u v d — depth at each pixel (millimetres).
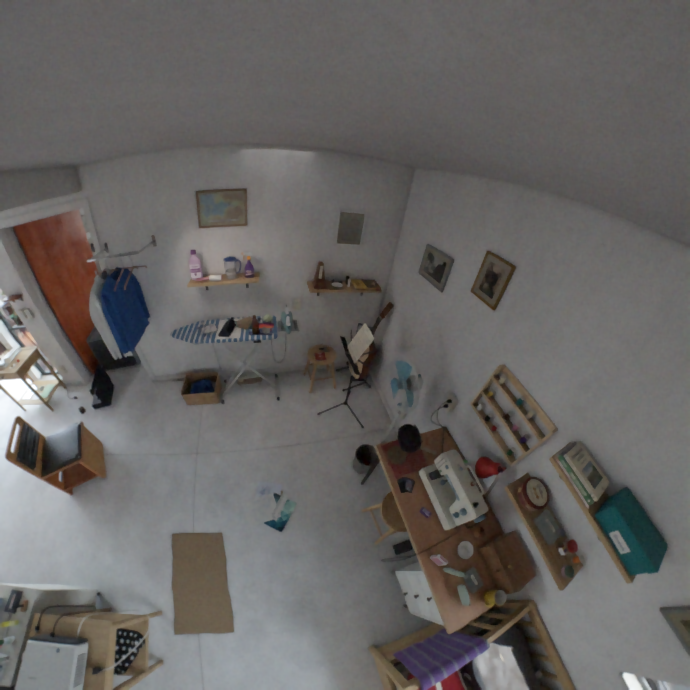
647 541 305
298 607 1085
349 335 2758
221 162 1300
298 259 2000
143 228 1388
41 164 537
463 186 1236
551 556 604
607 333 606
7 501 813
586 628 403
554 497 777
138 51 138
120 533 1123
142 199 1249
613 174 266
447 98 300
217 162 1290
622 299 535
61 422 1588
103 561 912
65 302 1674
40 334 1453
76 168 876
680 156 106
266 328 2023
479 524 1079
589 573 500
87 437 1393
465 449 1439
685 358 335
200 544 1284
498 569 797
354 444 2240
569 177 436
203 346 2295
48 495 1046
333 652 858
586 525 589
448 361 1610
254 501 1658
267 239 1804
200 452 1883
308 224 1816
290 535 1502
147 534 1204
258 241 1792
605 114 136
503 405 1149
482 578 828
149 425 1939
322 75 292
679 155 106
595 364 660
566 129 223
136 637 561
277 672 709
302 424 2334
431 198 1560
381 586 1259
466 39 130
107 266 1435
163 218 1406
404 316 2154
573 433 740
